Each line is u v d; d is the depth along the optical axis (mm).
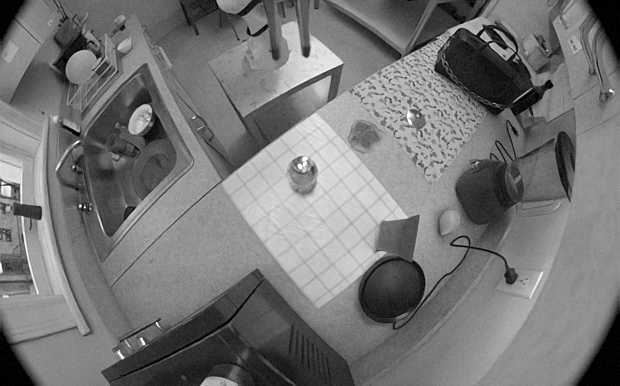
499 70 394
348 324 444
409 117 541
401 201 504
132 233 483
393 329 432
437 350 291
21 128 206
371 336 435
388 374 321
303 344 318
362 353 425
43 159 324
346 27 1767
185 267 469
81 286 333
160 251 476
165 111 554
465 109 563
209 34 1772
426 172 518
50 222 293
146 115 742
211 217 496
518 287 234
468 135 543
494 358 160
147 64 609
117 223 569
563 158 159
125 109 677
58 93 486
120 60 628
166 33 1826
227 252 480
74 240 390
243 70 737
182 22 1856
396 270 455
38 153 323
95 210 491
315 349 338
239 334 204
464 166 523
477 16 1499
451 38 456
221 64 747
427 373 250
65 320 190
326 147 529
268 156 525
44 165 325
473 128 549
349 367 410
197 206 501
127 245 475
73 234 397
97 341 257
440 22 1577
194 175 517
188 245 481
